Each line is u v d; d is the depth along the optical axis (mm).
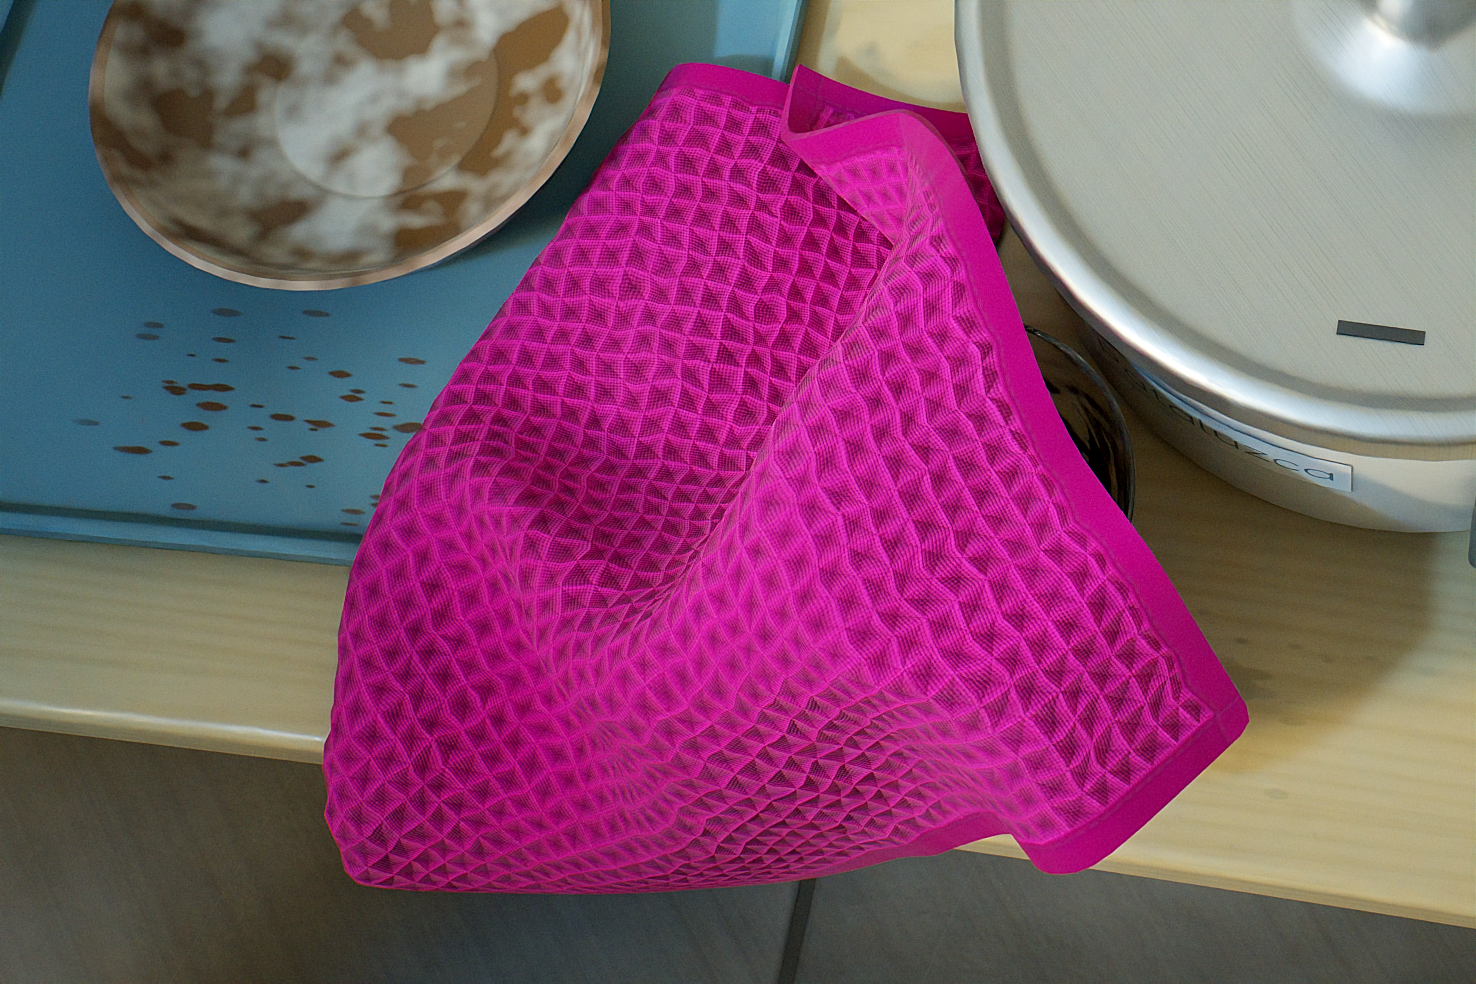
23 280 673
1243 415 549
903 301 560
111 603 639
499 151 675
